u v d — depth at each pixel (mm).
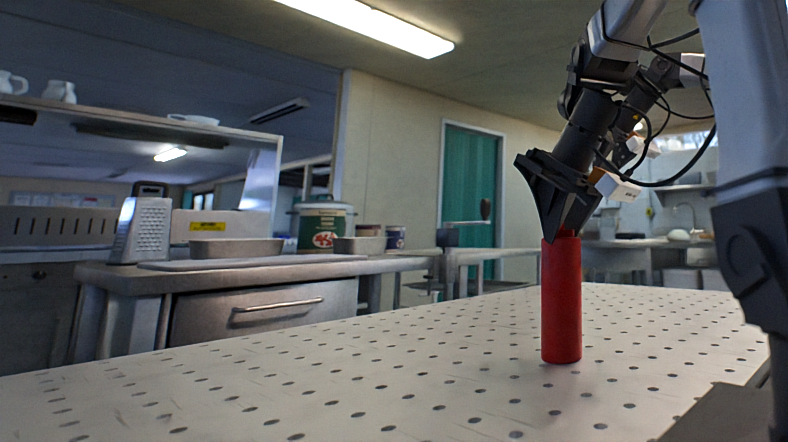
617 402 414
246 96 4158
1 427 375
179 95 4104
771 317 231
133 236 1172
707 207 5181
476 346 624
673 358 553
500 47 3133
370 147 3534
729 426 281
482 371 511
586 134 569
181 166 8265
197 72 3533
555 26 2825
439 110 4158
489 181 4672
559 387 456
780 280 230
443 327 753
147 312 886
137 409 411
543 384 466
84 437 358
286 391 454
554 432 354
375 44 3056
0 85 1849
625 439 340
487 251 1793
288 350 615
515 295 1122
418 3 2519
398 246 1702
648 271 2927
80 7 2514
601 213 6016
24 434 362
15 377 510
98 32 2823
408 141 3836
